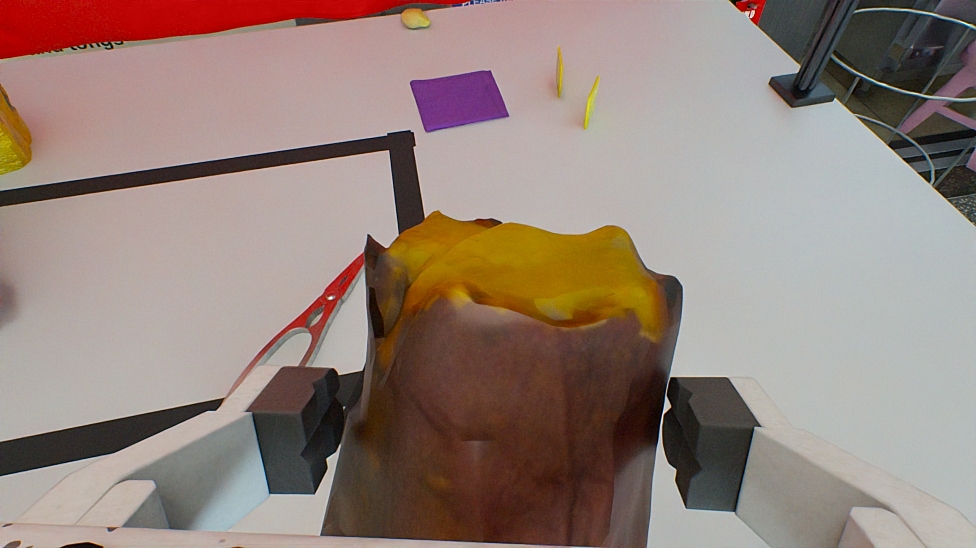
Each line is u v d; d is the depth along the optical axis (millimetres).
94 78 760
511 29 813
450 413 78
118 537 51
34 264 535
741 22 804
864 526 60
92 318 490
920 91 1984
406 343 84
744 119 650
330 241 542
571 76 724
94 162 637
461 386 77
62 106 717
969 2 1638
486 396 77
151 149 650
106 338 475
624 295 85
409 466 81
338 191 590
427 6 1171
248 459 85
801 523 75
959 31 1720
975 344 443
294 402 86
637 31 796
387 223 556
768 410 83
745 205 556
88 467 70
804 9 1362
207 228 559
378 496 87
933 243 515
